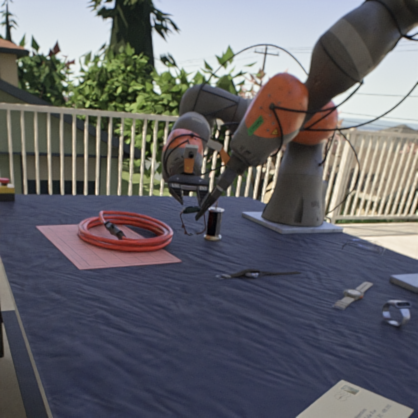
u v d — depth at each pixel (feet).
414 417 2.334
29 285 3.533
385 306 3.452
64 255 4.260
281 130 3.613
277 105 3.546
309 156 5.792
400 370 2.767
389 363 2.837
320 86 3.633
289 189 5.807
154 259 4.334
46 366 2.502
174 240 5.024
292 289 3.905
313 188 5.774
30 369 5.791
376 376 2.680
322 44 3.413
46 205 6.108
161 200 7.041
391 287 4.152
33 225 5.138
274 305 3.549
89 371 2.490
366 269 4.596
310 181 5.727
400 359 2.897
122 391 2.343
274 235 5.580
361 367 2.764
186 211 4.019
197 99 5.551
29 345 2.695
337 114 5.350
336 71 3.424
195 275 4.037
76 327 2.952
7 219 5.288
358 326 3.310
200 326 3.107
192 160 4.447
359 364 2.796
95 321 3.053
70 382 2.380
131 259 4.281
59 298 3.351
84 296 3.421
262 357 2.782
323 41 3.412
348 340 3.088
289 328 3.188
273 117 3.582
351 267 4.619
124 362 2.604
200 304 3.453
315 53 3.500
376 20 3.263
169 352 2.749
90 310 3.204
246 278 4.069
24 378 5.599
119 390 2.349
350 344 3.035
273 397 2.399
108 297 3.439
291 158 5.825
